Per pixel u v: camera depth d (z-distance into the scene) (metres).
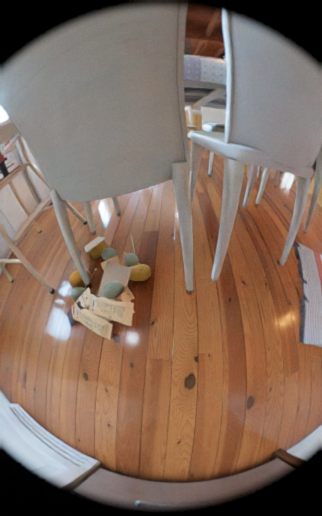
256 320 0.409
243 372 0.309
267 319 0.400
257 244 0.619
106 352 0.401
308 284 0.426
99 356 0.391
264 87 0.092
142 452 0.155
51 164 0.226
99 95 0.119
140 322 0.465
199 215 0.791
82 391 0.300
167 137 0.209
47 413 0.194
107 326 0.416
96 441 0.166
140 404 0.286
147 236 0.724
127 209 0.909
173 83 0.121
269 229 0.677
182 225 0.340
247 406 0.226
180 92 0.138
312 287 0.411
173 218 0.794
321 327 0.285
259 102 0.130
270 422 0.147
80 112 0.138
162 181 0.287
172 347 0.403
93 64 0.061
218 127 0.775
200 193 0.954
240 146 0.236
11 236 0.812
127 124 0.178
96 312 0.436
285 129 0.153
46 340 0.412
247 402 0.236
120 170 0.254
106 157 0.227
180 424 0.231
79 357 0.383
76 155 0.214
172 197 0.944
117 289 0.448
